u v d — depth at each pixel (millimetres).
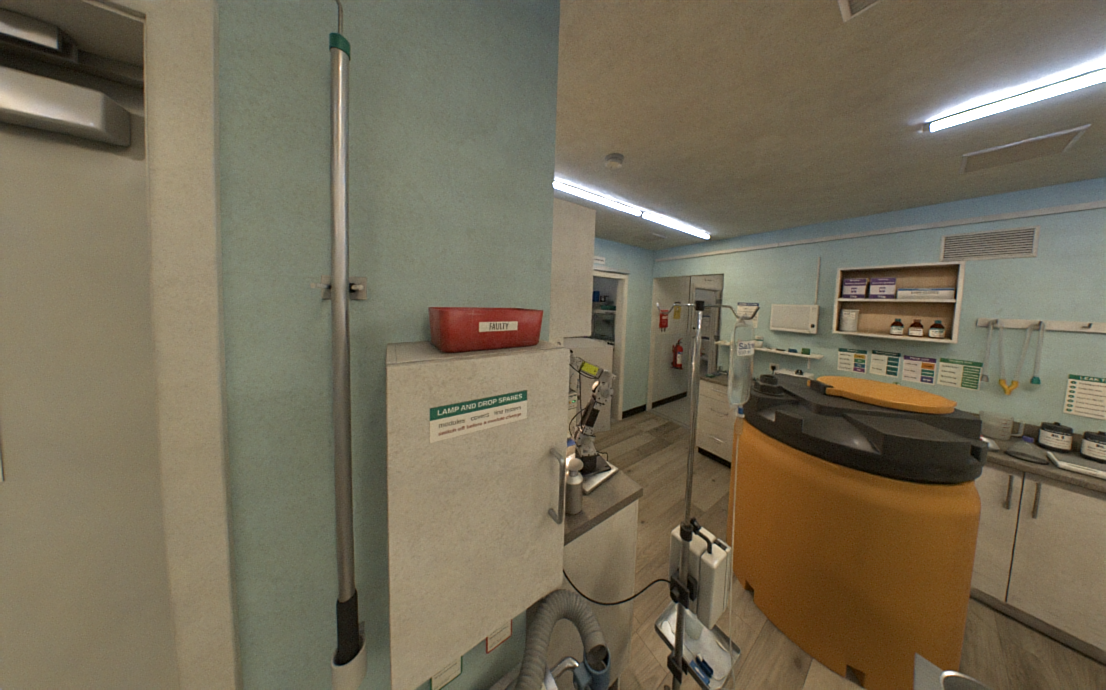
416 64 471
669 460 2757
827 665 1178
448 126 508
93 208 367
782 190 1759
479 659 612
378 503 477
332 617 445
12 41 299
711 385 2748
